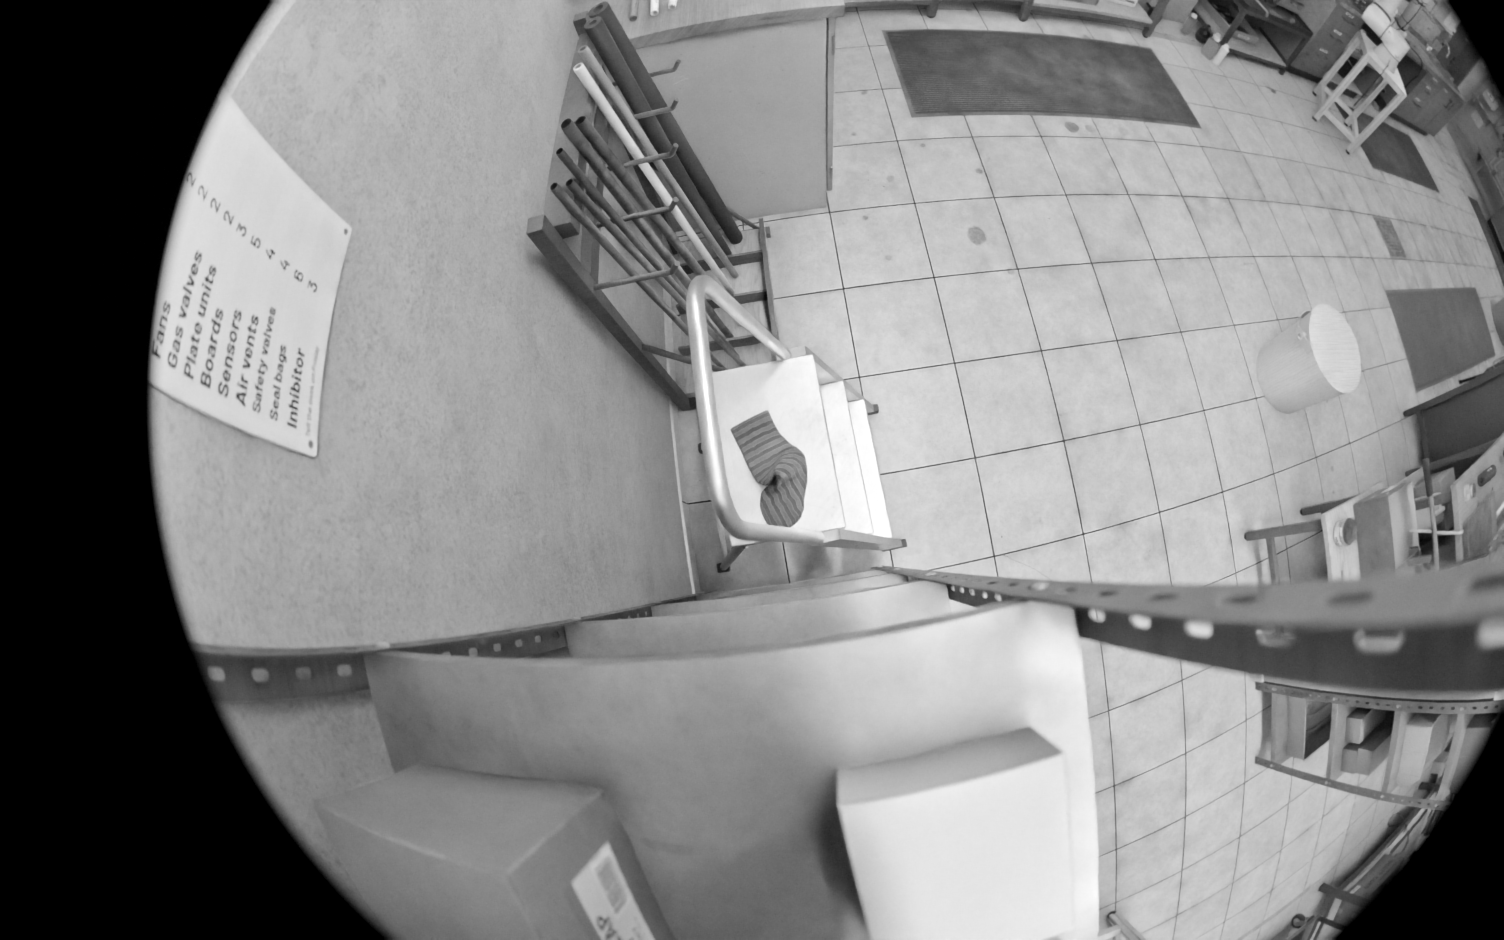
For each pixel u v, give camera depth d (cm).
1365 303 199.9
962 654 29.9
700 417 61.4
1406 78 213.1
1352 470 175.8
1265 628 10.8
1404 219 225.3
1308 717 135.6
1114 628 26.1
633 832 25.6
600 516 94.1
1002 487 168.7
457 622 44.5
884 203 192.6
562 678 28.1
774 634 66.7
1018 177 199.2
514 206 70.6
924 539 163.8
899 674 29.4
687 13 104.5
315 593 24.7
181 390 11.9
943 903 20.8
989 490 168.3
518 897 12.8
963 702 29.1
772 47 117.2
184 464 12.0
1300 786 138.2
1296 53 221.3
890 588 68.9
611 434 107.8
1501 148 201.9
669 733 27.7
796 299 181.4
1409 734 72.0
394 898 10.6
